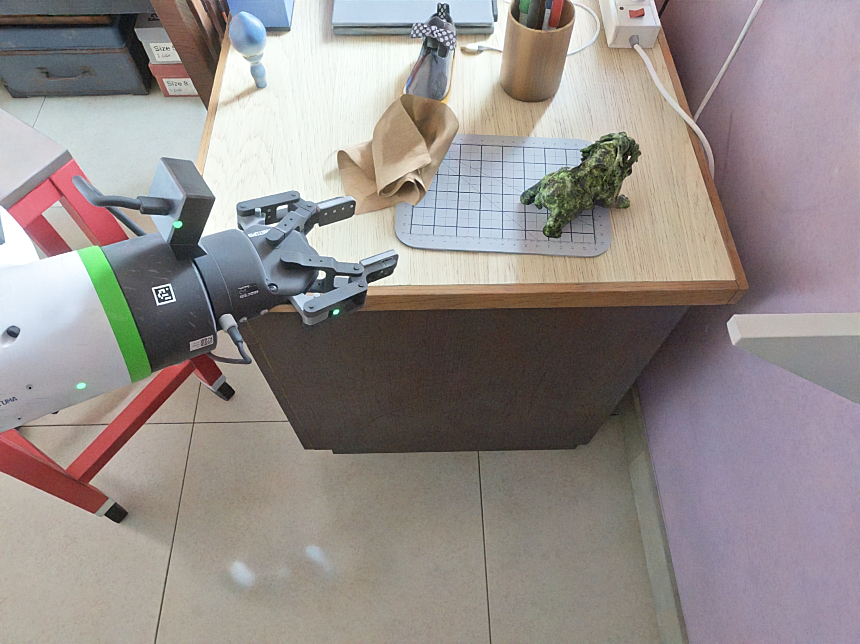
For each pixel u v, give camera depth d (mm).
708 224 679
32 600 1112
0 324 374
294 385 915
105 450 1038
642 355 850
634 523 1181
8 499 1201
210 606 1108
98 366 407
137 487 1213
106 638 1082
